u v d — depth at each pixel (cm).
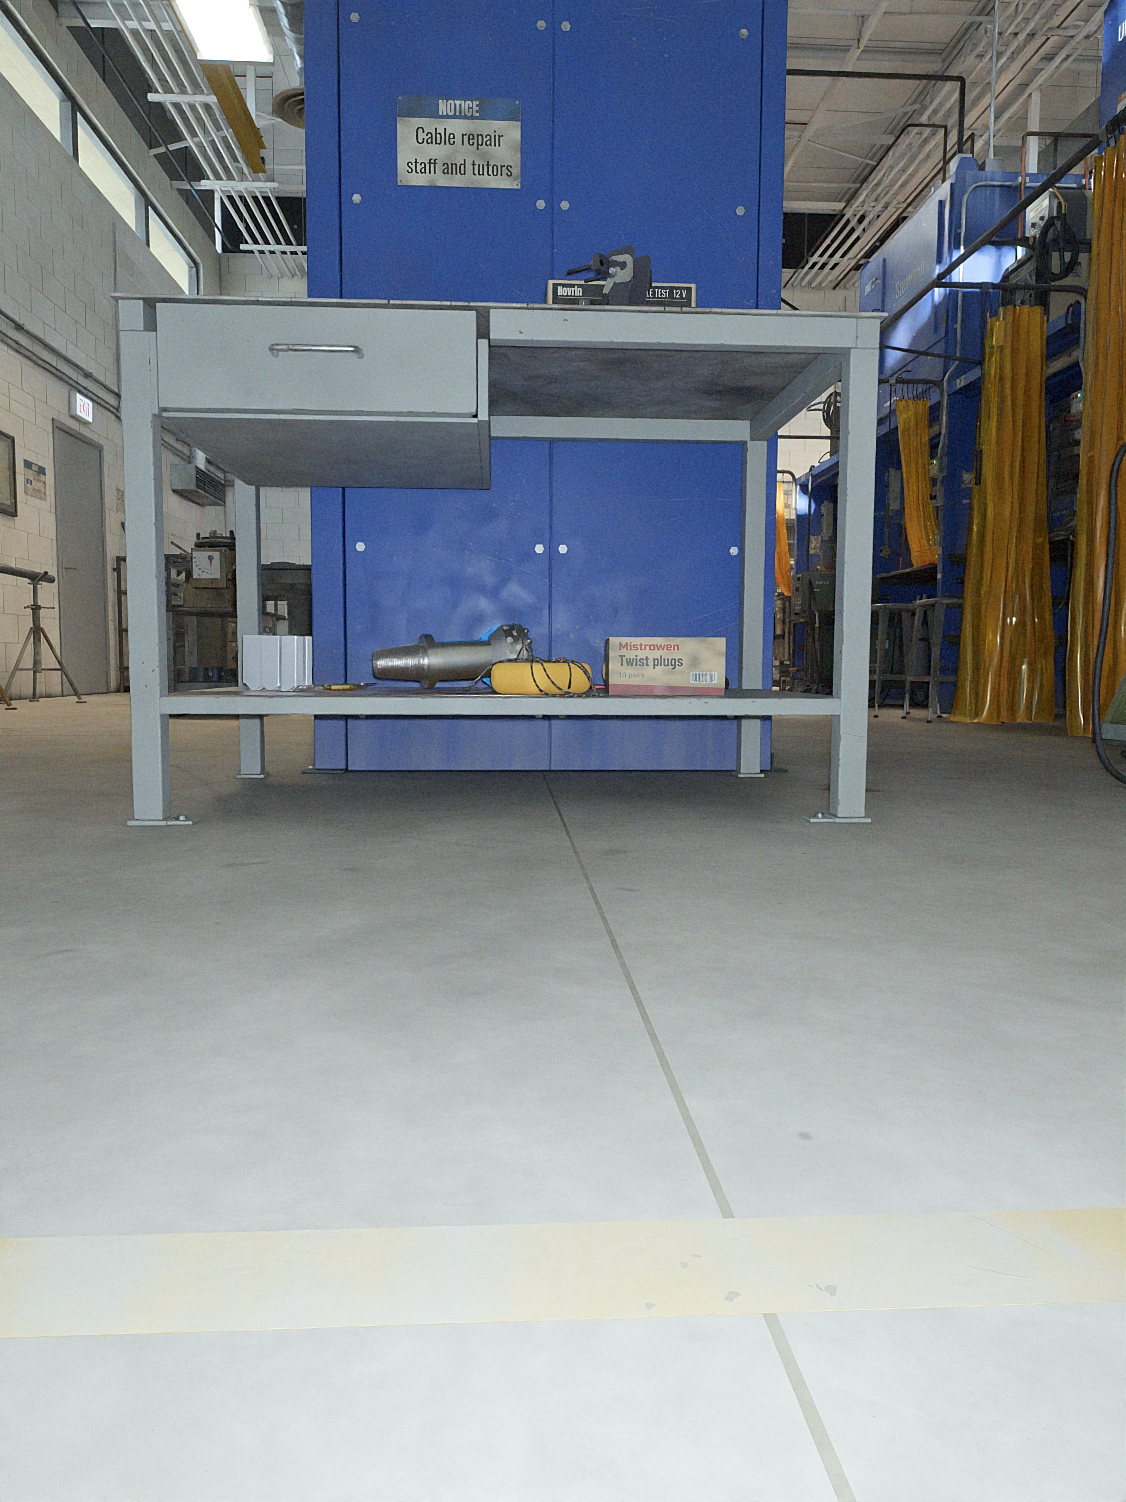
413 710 176.1
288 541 1295.0
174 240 1109.2
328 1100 65.2
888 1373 40.3
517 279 253.1
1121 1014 82.0
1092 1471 35.4
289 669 203.2
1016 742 373.9
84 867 138.5
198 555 510.8
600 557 260.0
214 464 1223.5
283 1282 46.0
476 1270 47.0
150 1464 35.5
